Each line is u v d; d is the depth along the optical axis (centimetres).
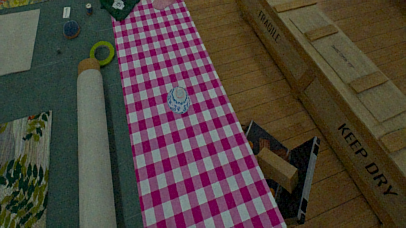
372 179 142.4
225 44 228.1
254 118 181.7
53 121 88.2
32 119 88.2
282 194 143.1
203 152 82.4
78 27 115.7
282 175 130.8
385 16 259.3
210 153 82.3
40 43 111.6
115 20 122.3
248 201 73.6
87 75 84.6
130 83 99.1
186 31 118.7
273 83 201.8
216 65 212.2
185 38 115.7
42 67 103.2
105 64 104.0
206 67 105.1
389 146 131.0
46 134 84.9
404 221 128.6
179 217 70.6
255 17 233.4
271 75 206.9
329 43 179.1
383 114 143.7
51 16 123.2
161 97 95.3
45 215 70.0
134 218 70.3
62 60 105.8
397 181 127.7
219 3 266.1
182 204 72.7
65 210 71.1
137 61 106.3
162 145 83.6
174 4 131.4
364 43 233.4
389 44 233.4
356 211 145.5
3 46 109.6
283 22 194.8
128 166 79.2
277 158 139.4
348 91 154.6
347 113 150.6
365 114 144.7
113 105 92.8
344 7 267.1
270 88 198.7
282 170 132.1
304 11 203.1
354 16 258.0
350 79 159.1
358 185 149.6
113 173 77.7
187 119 89.8
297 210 121.3
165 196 73.9
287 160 154.9
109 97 94.9
